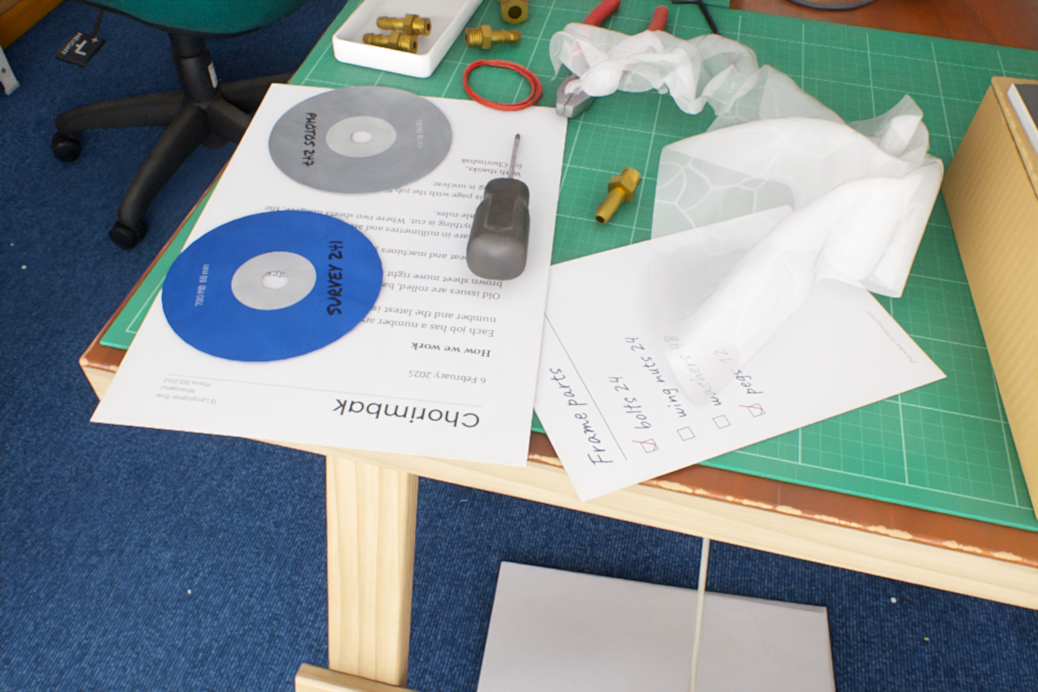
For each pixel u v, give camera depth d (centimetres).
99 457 128.6
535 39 65.8
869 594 118.2
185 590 115.4
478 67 62.9
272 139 56.0
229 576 116.9
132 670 108.2
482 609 115.0
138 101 166.0
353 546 72.0
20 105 186.6
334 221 50.8
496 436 41.2
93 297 150.0
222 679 107.9
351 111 58.3
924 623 115.7
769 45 66.3
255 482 126.7
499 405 42.4
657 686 107.6
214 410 41.6
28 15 206.1
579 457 40.7
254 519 122.7
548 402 42.8
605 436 41.6
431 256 49.3
